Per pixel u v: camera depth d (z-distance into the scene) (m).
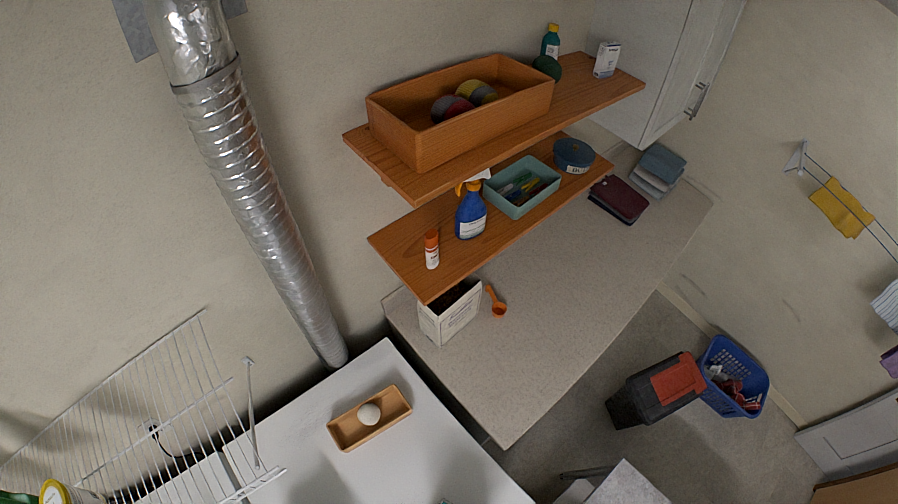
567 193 1.048
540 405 1.061
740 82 1.235
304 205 0.717
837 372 1.284
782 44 0.956
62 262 0.361
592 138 1.519
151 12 0.245
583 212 1.575
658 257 1.430
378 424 0.954
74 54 0.234
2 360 0.291
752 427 1.706
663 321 2.234
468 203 0.836
